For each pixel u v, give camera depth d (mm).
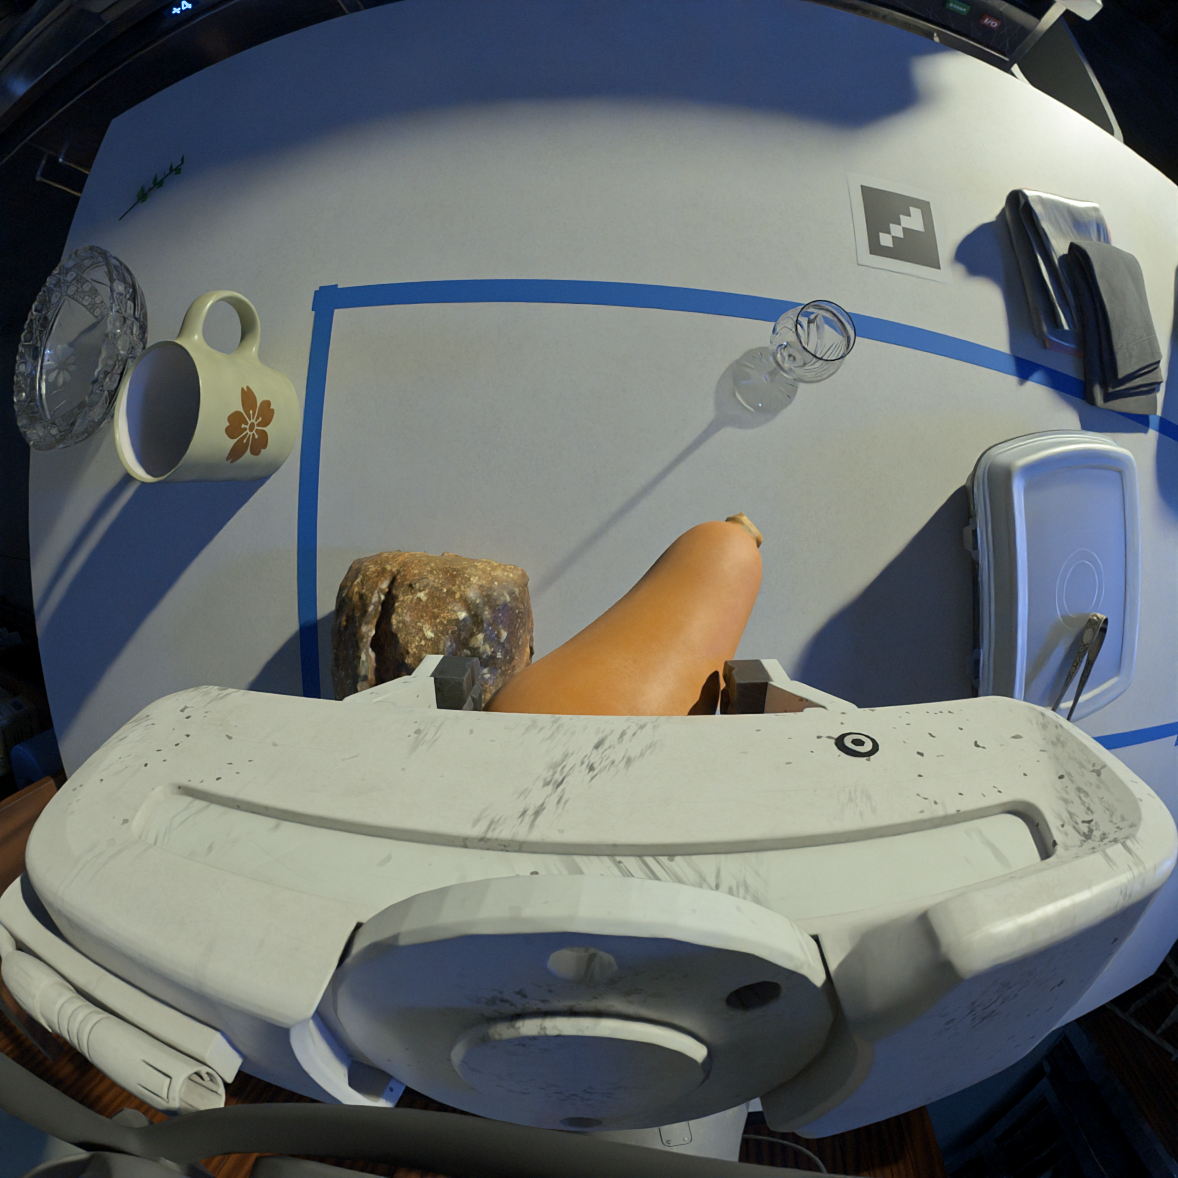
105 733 489
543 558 407
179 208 399
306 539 425
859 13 368
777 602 394
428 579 351
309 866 66
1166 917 379
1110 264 283
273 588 434
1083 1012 416
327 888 62
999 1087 1307
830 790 78
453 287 387
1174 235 276
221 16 337
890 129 328
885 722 96
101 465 443
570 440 394
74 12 228
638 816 76
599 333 382
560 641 414
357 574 367
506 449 399
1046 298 320
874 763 84
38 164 455
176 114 384
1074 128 283
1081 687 302
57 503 458
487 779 85
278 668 444
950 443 363
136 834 62
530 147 365
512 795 81
